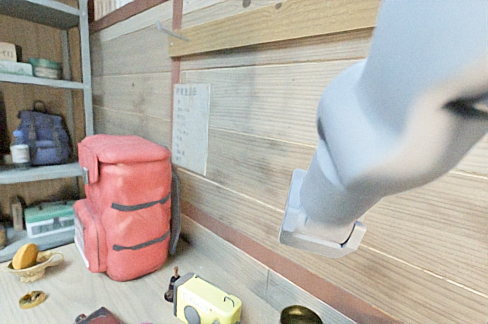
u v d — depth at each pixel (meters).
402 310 0.454
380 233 0.466
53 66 1.378
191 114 0.836
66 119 1.666
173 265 0.798
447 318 0.408
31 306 0.591
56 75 1.401
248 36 0.608
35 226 1.374
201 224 0.868
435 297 0.416
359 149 0.131
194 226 0.906
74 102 1.679
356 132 0.135
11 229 1.444
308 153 0.553
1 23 1.356
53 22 1.392
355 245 0.257
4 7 1.212
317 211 0.223
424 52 0.091
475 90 0.092
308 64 0.532
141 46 1.044
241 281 0.756
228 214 0.766
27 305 0.586
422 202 0.415
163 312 0.616
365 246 0.488
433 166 0.127
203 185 0.841
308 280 0.585
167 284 0.712
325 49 0.502
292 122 0.575
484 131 0.113
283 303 0.650
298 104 0.559
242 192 0.712
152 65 0.996
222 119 0.741
